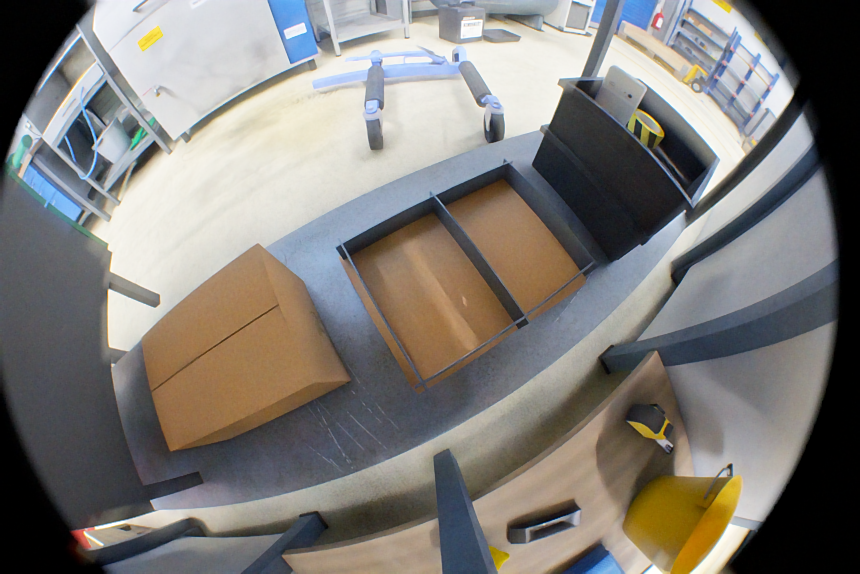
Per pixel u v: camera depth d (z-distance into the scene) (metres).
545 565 0.228
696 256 0.500
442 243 0.456
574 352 0.568
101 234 0.868
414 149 0.801
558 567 0.220
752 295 0.159
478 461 0.498
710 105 1.364
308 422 0.375
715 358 0.211
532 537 0.247
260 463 0.345
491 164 0.530
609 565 0.167
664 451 0.277
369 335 0.421
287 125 0.909
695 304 0.336
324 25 1.198
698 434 0.242
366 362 0.407
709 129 1.032
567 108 0.340
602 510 0.258
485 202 0.482
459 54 0.861
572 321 0.410
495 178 0.484
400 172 0.768
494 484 0.321
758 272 0.164
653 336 0.407
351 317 0.432
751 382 0.128
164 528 0.264
